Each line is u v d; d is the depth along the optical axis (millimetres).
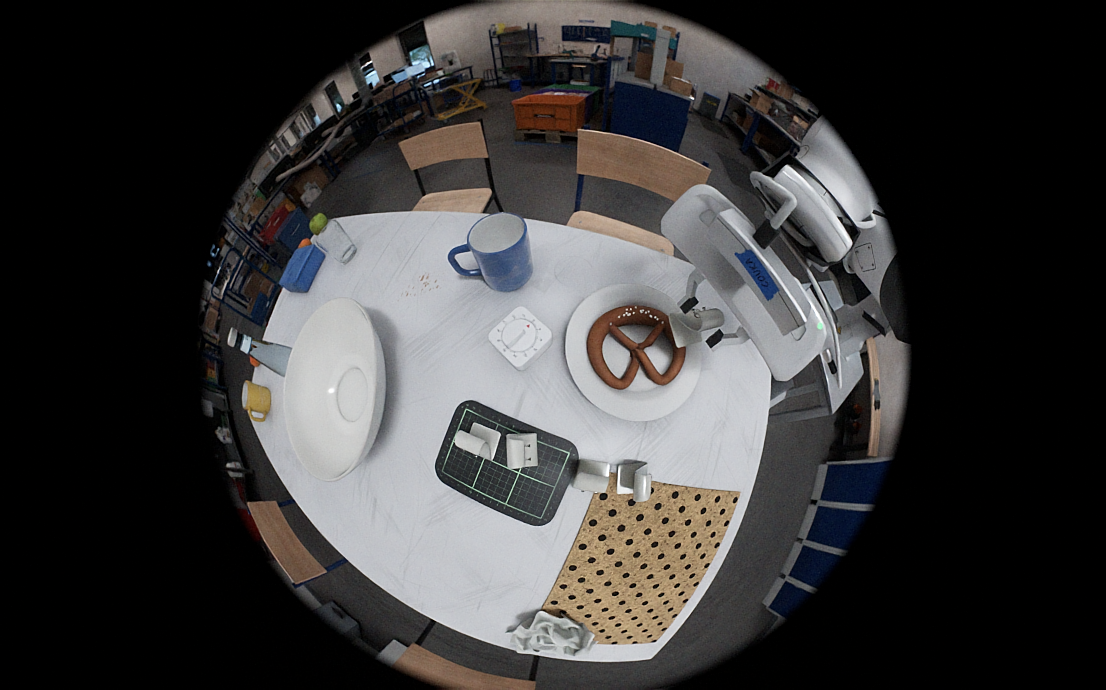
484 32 1462
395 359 344
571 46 1752
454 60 1653
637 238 750
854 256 77
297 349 266
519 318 326
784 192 67
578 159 593
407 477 287
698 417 303
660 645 156
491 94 2785
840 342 337
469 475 288
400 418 315
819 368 363
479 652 532
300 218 1137
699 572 217
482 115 2212
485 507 277
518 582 236
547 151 1673
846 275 1087
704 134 2052
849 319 293
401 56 1567
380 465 291
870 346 591
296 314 396
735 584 629
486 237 333
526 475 288
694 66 1516
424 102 2375
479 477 287
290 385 249
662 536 250
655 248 736
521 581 237
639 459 291
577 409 315
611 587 225
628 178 614
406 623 572
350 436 283
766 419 292
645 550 244
